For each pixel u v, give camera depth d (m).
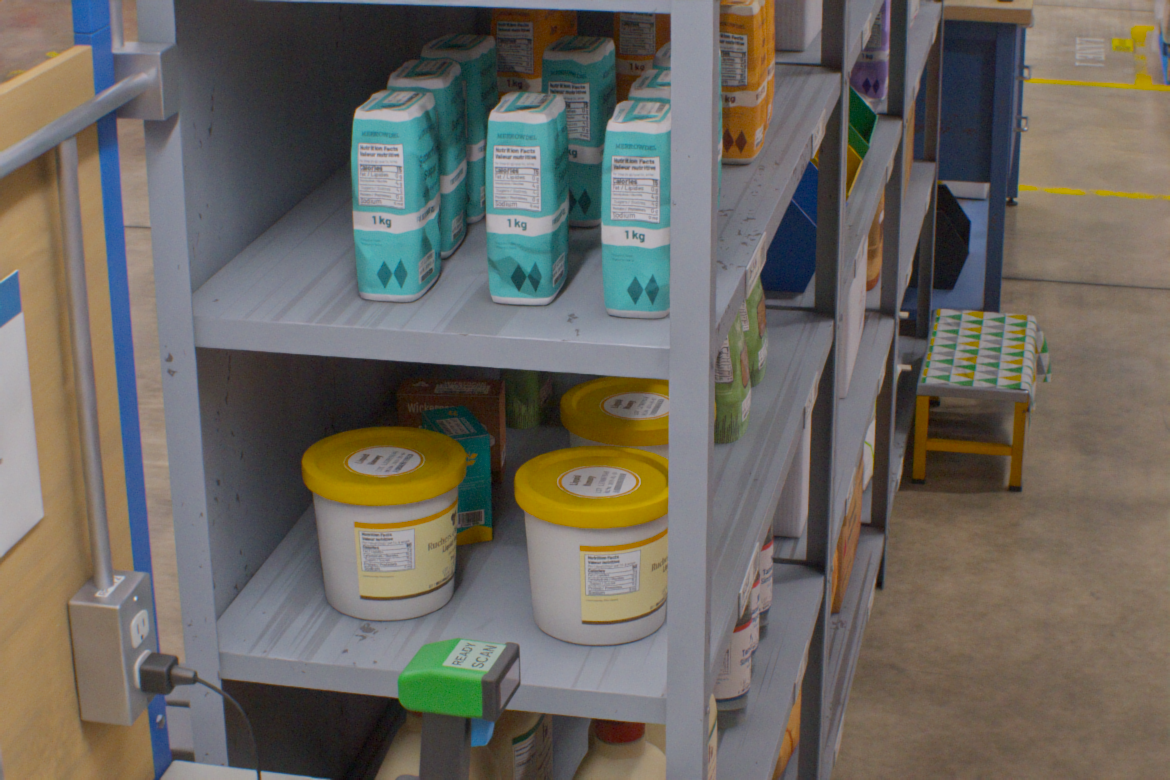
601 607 2.135
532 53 2.495
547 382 2.696
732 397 2.609
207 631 2.132
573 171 2.241
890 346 4.240
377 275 2.042
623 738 2.221
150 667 1.901
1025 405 4.754
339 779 2.644
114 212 1.913
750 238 2.230
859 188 3.627
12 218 1.723
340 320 2.008
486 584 2.283
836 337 3.044
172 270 2.003
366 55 2.549
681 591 2.011
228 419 2.204
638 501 2.104
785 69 2.923
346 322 2.003
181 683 1.907
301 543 2.375
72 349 1.813
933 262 5.322
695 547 1.993
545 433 2.659
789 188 2.440
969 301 5.513
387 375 2.727
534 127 1.976
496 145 1.989
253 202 2.227
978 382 4.795
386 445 2.247
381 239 2.027
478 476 2.350
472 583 2.285
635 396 2.369
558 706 2.088
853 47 3.055
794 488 3.258
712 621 2.203
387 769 2.277
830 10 2.913
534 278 2.027
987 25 5.186
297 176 2.351
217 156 2.121
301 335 2.007
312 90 2.376
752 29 2.424
